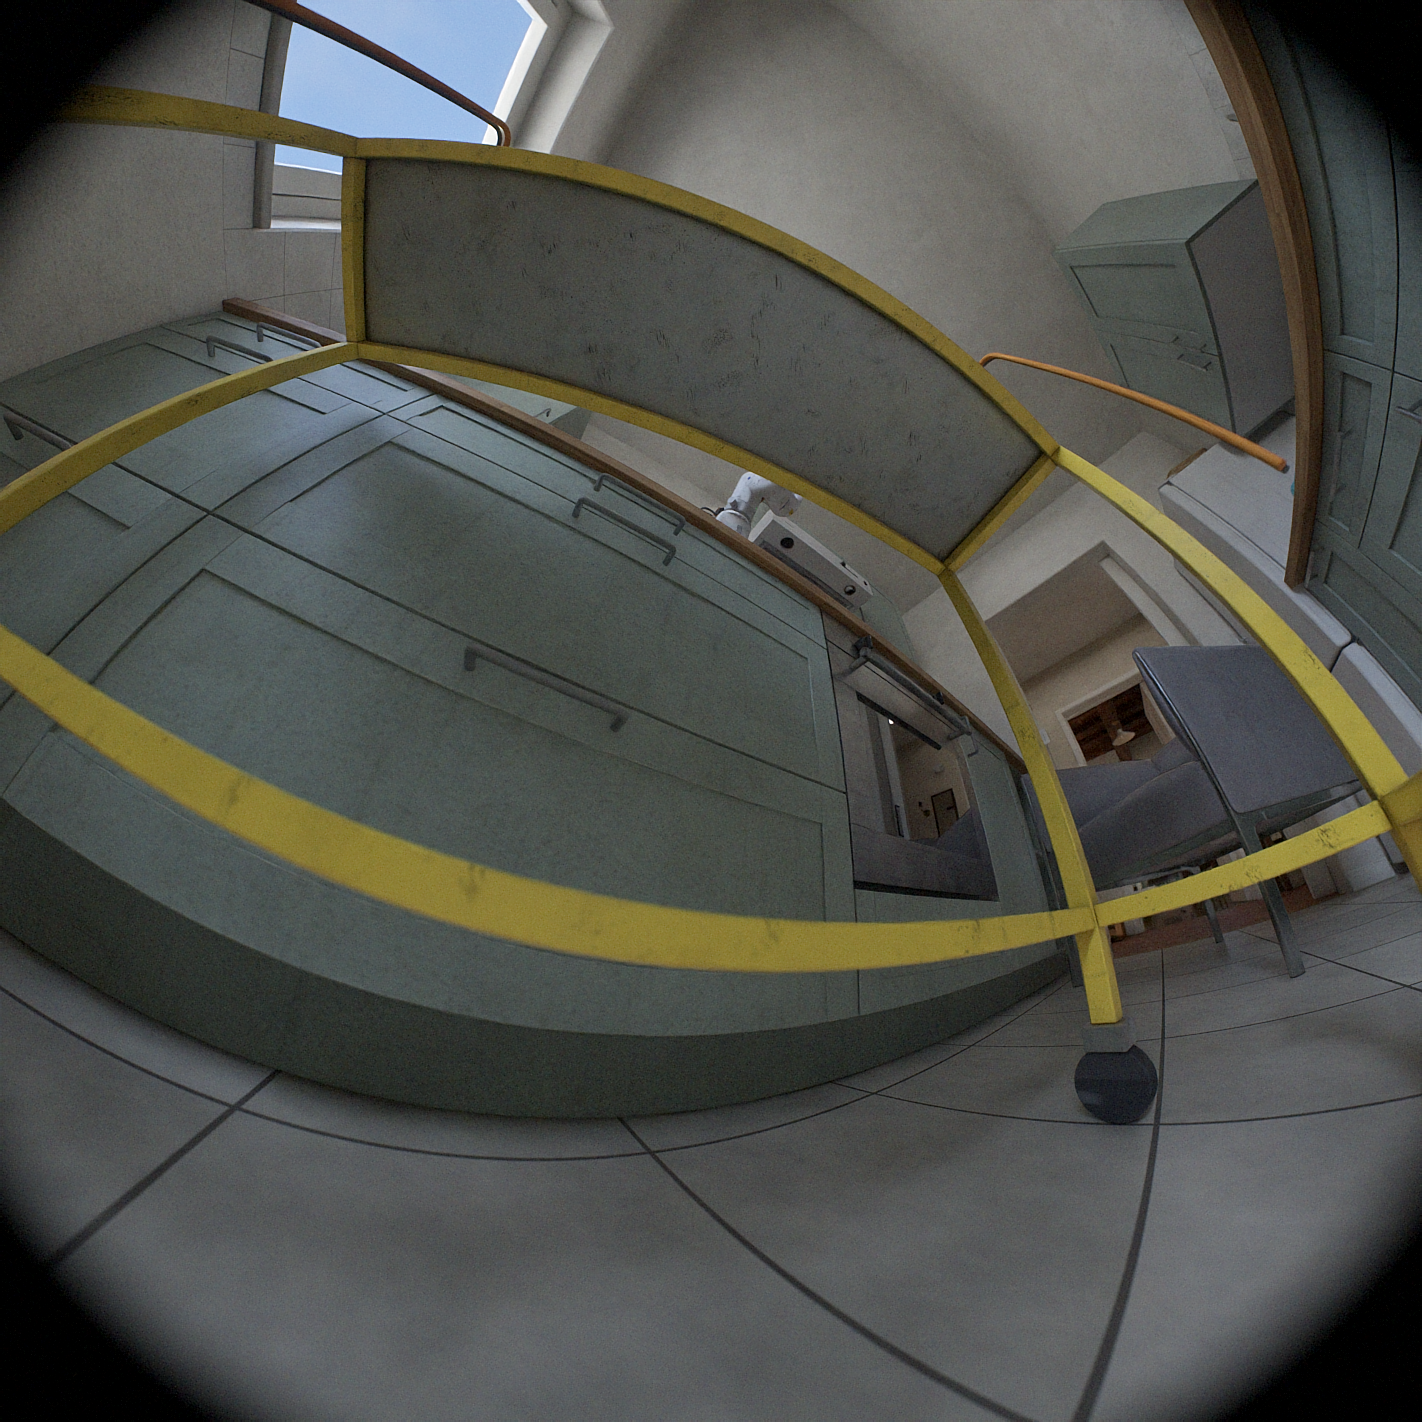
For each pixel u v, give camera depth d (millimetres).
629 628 467
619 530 549
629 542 548
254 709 186
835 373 380
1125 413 1297
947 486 476
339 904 174
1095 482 316
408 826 232
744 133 704
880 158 720
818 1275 73
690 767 412
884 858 526
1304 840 96
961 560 550
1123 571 1502
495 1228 81
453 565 358
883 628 1848
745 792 438
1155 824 519
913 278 1128
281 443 263
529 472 498
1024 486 428
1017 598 1981
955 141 581
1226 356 401
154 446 150
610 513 501
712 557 670
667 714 430
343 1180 69
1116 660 2493
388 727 253
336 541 277
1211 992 273
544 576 427
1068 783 971
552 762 329
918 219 903
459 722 294
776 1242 98
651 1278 71
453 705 297
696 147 761
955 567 563
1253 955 321
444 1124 155
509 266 276
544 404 1138
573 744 350
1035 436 368
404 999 170
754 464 475
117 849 83
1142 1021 294
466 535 386
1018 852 917
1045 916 206
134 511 133
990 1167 132
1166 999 335
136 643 127
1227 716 424
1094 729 4599
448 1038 207
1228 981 276
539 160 174
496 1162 135
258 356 239
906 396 387
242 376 179
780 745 515
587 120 543
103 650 103
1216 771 387
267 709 193
